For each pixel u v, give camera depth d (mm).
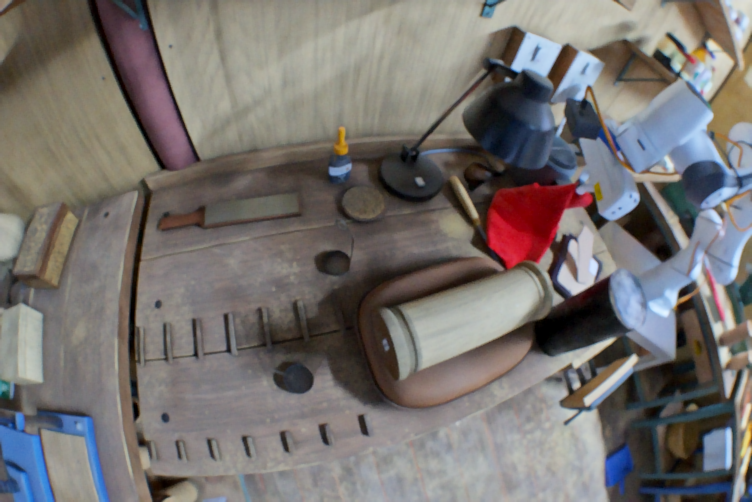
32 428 194
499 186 647
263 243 494
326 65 432
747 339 425
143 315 393
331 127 565
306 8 327
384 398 364
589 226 636
